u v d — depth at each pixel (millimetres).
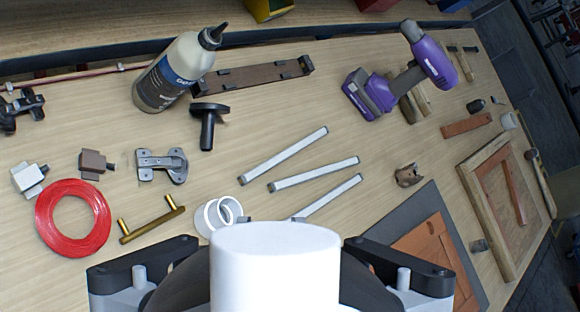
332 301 70
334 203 1073
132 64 837
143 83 784
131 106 806
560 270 4455
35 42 694
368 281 116
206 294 93
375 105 1244
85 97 750
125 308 159
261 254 65
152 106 805
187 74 738
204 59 729
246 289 65
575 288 4453
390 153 1300
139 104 807
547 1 9764
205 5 988
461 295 1262
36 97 667
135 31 840
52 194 644
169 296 103
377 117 1259
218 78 961
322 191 1061
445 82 1139
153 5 890
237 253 65
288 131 1055
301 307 66
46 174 662
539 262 4114
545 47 7085
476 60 2055
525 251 1671
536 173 2060
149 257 185
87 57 793
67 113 718
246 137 965
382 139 1297
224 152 913
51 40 715
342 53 1317
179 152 818
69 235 655
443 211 1377
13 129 630
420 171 1375
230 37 1043
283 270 64
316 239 72
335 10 1336
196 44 717
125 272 170
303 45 1207
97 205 688
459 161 1573
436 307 171
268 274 64
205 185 856
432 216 1288
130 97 811
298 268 65
